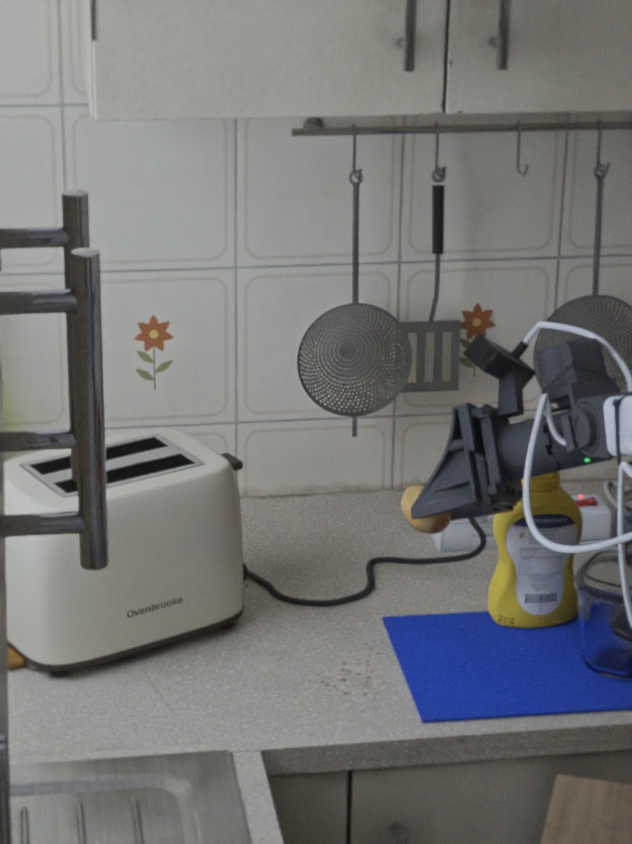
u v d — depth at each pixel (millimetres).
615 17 1859
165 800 1712
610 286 2322
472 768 1842
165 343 2258
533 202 2266
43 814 1688
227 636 2002
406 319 2296
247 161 2191
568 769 1860
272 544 2218
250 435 2320
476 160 2235
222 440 2316
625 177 2272
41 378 2250
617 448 1726
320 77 1834
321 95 1841
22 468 1935
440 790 1846
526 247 2286
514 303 2310
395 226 2249
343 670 1936
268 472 2342
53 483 1900
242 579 2011
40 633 1886
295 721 1839
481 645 1982
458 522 2194
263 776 1745
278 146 2191
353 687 1903
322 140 2196
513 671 1931
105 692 1887
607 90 1885
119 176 2174
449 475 1875
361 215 2237
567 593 2016
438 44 1841
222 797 1706
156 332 2251
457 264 2280
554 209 2273
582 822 1750
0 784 517
